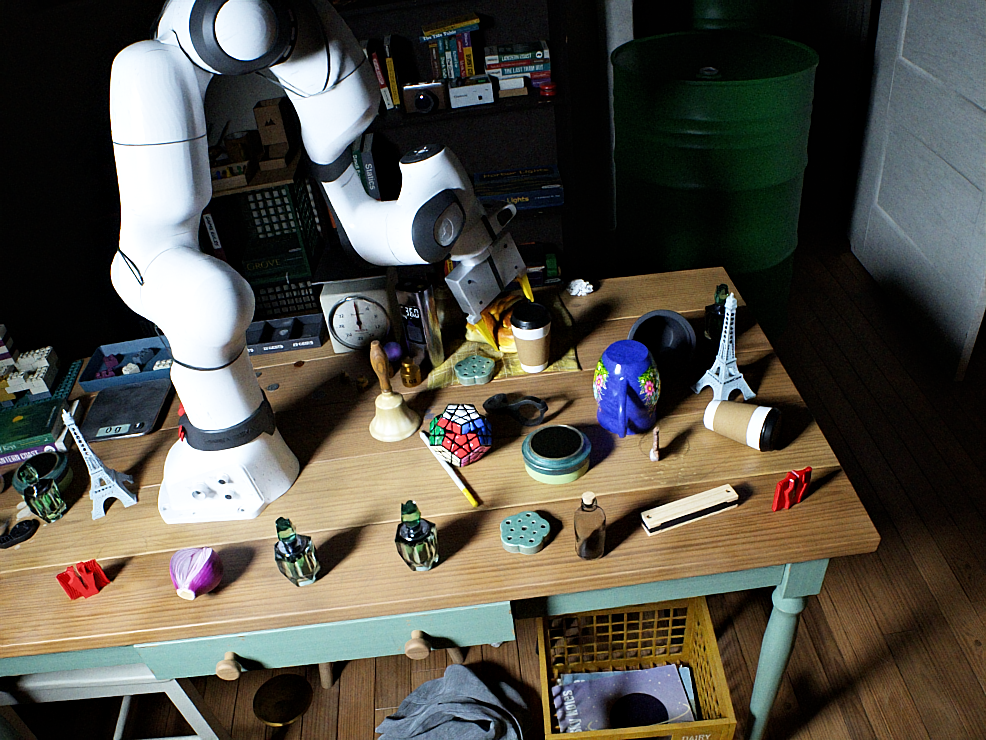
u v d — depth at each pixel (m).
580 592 1.113
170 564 1.032
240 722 1.784
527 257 2.696
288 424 1.316
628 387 1.141
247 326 0.965
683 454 1.167
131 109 0.814
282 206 2.715
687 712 1.639
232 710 1.809
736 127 2.027
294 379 1.409
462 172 1.140
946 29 2.055
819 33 3.607
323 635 1.064
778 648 1.250
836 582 1.891
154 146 0.838
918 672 1.690
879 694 1.665
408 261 1.141
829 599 1.858
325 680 1.811
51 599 1.090
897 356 2.499
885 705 1.645
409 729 1.575
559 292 1.525
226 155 2.563
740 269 2.337
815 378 2.454
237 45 0.781
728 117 2.008
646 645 1.826
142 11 2.200
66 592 1.069
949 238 2.271
